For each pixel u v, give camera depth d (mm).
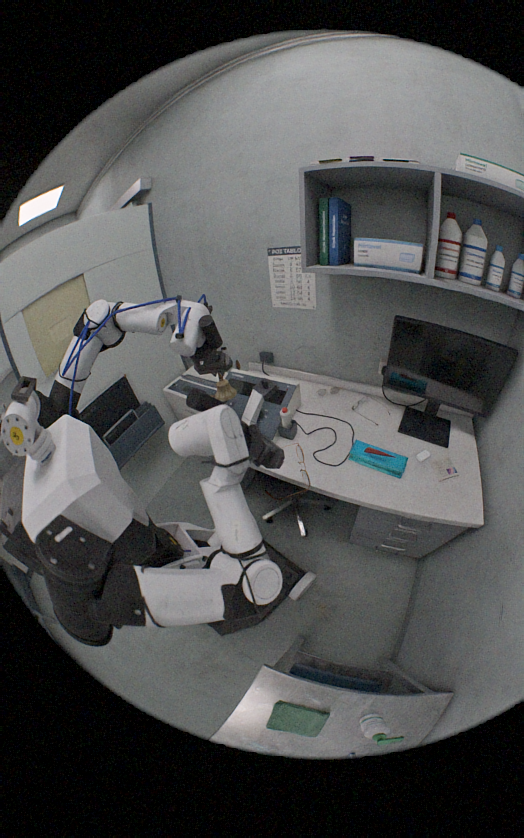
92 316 300
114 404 947
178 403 1309
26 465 114
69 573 53
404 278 555
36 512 78
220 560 277
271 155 564
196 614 154
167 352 1305
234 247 908
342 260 688
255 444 402
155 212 850
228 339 1301
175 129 415
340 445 880
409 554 1008
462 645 274
